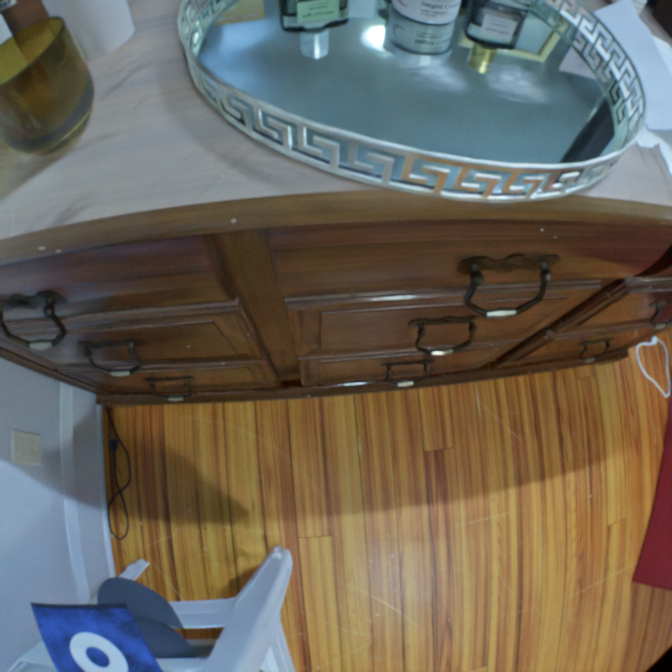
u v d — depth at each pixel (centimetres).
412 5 26.6
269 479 105.9
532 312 59.7
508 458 107.0
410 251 35.3
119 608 39.4
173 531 100.8
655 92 26.0
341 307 51.8
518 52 27.3
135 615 52.0
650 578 82.2
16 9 27.8
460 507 103.3
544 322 66.3
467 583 96.3
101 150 24.8
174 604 65.3
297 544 100.6
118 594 52.9
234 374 84.6
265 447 108.4
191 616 58.3
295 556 99.6
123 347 60.9
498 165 19.8
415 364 87.8
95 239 23.9
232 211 23.7
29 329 49.1
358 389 104.5
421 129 24.1
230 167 24.1
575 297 54.9
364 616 94.0
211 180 23.8
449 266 37.9
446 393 112.7
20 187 24.2
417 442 108.8
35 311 39.6
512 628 90.5
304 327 58.4
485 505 103.2
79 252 31.8
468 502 103.6
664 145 26.1
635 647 81.2
